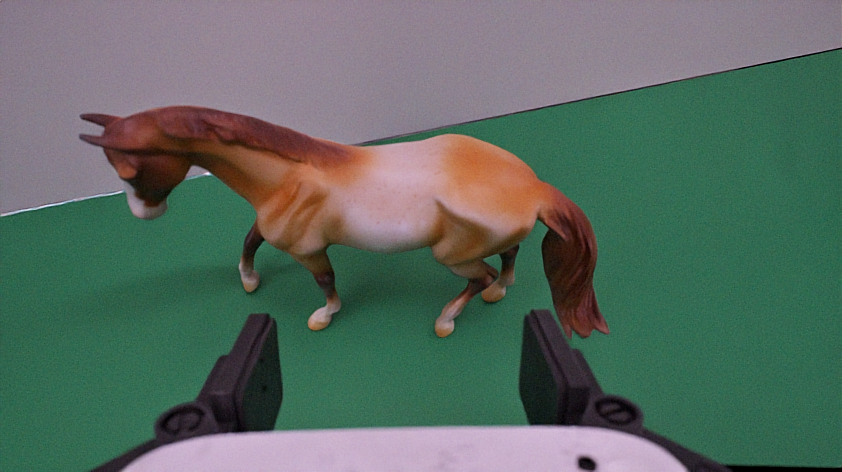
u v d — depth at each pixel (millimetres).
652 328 334
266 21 313
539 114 456
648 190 410
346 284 334
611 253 369
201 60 316
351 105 383
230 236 349
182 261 334
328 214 230
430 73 388
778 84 516
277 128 210
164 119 190
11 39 271
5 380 280
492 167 229
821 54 558
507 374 307
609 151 434
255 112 357
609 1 400
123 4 278
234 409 128
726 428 298
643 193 408
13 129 306
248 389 132
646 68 474
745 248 382
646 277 358
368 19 337
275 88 349
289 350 304
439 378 301
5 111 296
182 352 298
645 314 340
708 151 445
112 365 290
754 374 321
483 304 334
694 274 364
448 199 220
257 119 206
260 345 146
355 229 234
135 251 336
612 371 314
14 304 307
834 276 373
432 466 88
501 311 332
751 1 459
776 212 408
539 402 148
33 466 256
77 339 297
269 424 153
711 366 321
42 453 260
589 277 272
